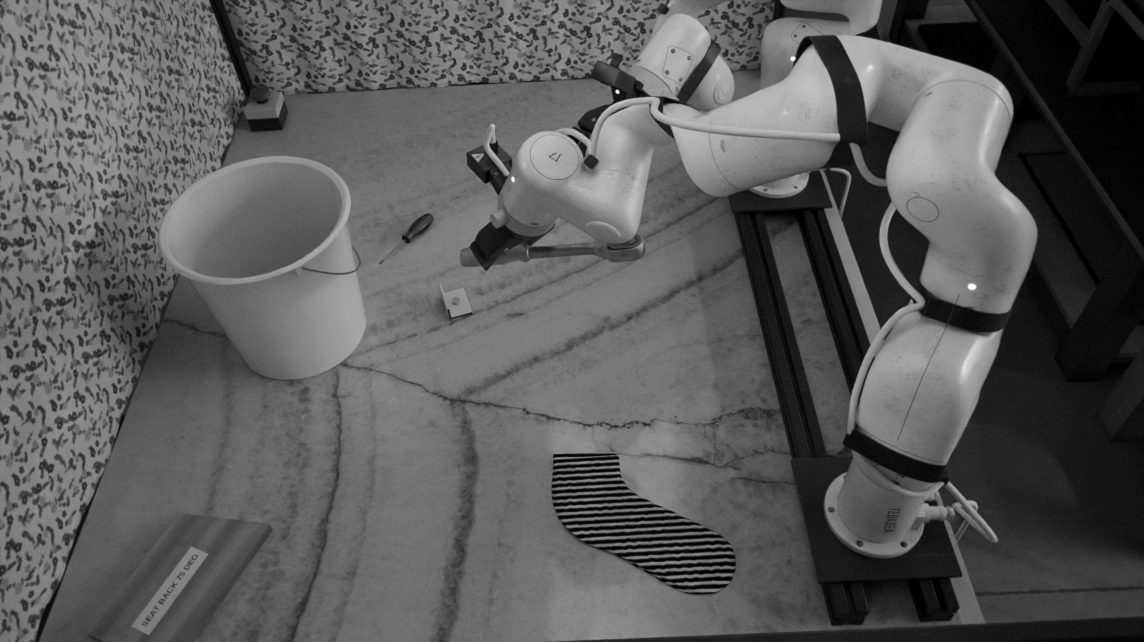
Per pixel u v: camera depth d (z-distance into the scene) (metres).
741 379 1.338
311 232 1.436
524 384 1.352
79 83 1.268
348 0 1.769
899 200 0.710
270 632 1.102
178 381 1.389
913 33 3.303
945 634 0.276
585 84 1.903
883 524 1.049
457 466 1.256
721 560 1.135
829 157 0.747
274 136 1.828
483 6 1.786
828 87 0.731
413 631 1.094
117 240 1.359
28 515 1.107
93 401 1.265
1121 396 2.134
